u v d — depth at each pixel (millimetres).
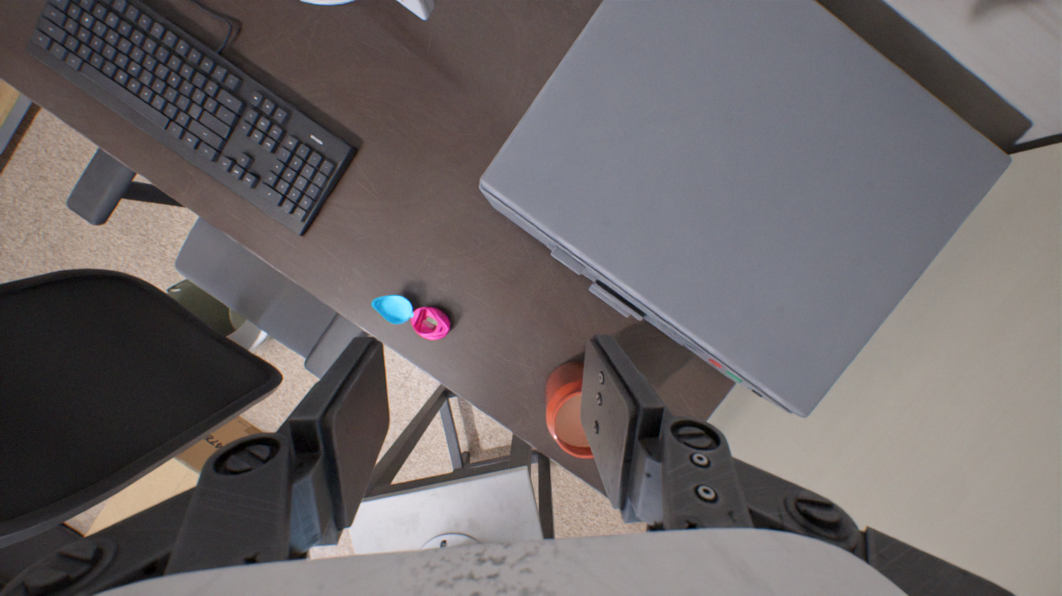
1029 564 251
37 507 513
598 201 380
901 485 339
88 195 771
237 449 68
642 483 79
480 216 548
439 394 1336
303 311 974
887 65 370
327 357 801
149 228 1474
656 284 387
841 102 372
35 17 523
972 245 420
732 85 371
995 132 475
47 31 506
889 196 380
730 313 389
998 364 333
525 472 725
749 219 382
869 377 429
